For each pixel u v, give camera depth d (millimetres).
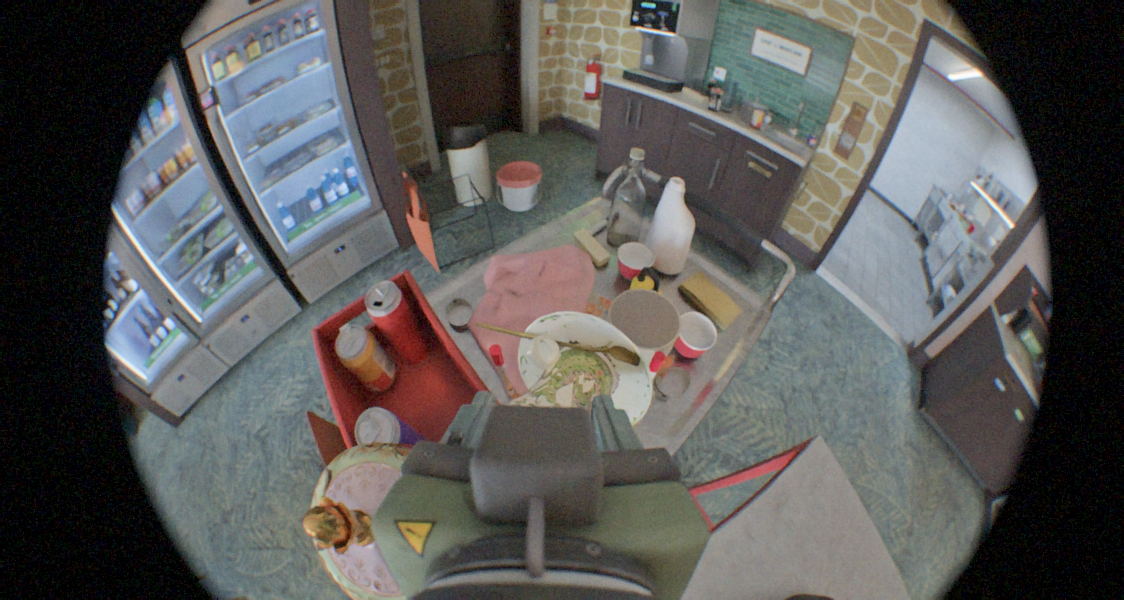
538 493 65
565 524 67
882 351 1611
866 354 1597
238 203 964
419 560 56
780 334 1693
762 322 582
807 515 340
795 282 1993
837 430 1274
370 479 128
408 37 1630
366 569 94
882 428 1237
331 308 1635
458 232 2113
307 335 1490
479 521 66
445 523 63
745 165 1608
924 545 640
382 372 410
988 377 684
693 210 2095
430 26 1885
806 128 1582
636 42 2114
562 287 618
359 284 1773
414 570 56
